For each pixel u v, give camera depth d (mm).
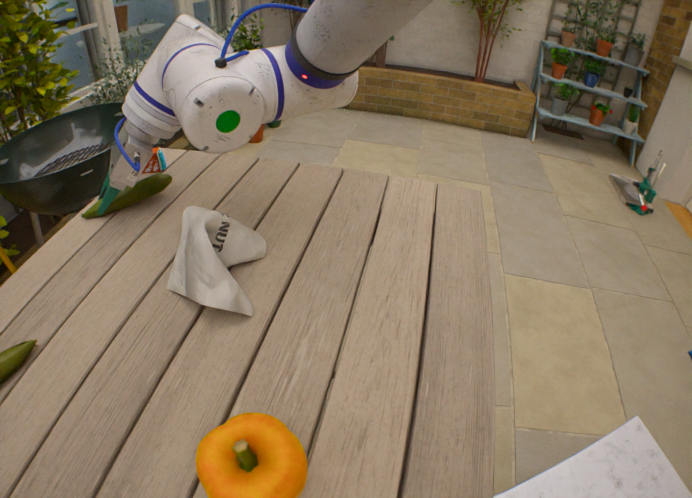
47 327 389
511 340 1283
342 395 354
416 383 389
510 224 1838
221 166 700
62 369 348
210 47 417
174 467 286
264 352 390
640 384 1099
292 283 470
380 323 425
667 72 2102
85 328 395
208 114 374
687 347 1208
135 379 351
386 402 349
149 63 445
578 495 382
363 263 503
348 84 471
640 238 1799
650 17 2164
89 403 323
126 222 559
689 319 1327
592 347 1243
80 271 469
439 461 301
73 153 949
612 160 2621
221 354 385
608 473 399
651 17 2161
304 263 498
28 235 1169
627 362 1178
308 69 388
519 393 1115
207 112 371
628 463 405
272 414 335
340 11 299
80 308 418
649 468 393
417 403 349
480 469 293
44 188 658
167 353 380
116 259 493
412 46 2960
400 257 512
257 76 403
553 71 2492
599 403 1060
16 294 426
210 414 330
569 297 1448
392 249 525
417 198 628
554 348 1249
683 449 883
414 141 2560
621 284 1509
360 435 322
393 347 400
